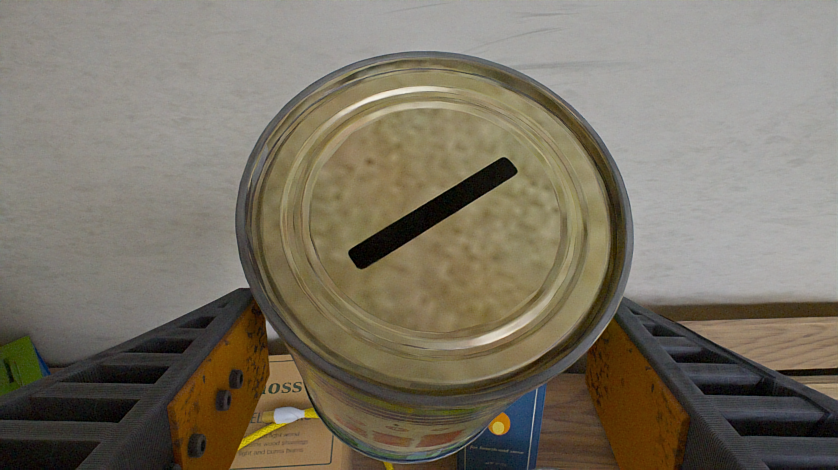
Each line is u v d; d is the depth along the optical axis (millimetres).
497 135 112
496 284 99
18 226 529
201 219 514
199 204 505
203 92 445
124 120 462
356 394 98
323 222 102
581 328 98
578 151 111
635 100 431
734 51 407
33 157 486
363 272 99
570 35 406
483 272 100
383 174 107
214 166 482
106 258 546
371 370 91
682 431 75
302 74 432
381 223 103
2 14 418
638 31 402
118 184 497
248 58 428
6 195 510
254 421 467
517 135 112
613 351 102
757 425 75
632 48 409
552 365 91
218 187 494
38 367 504
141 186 497
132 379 86
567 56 415
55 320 598
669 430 78
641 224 494
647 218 490
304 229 101
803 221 484
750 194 472
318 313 94
